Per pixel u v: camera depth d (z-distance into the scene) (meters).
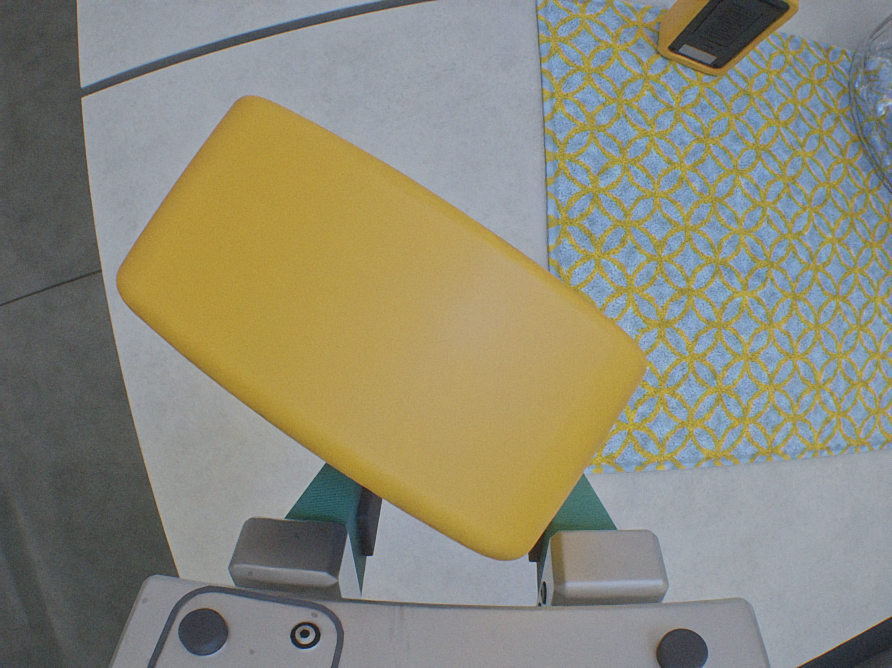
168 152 0.451
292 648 0.063
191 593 0.069
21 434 1.232
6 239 1.248
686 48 0.456
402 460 0.066
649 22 0.482
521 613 0.067
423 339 0.066
